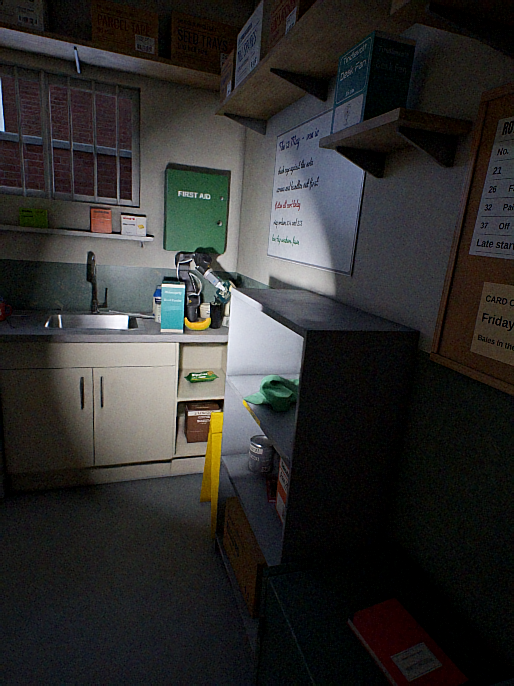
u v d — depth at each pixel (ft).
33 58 7.454
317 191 5.759
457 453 3.471
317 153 5.756
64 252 8.387
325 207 5.545
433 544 3.741
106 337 7.147
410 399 4.007
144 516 7.359
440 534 3.660
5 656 4.911
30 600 5.621
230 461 6.157
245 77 5.851
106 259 8.659
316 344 3.562
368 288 4.650
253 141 8.373
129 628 5.343
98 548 6.572
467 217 3.305
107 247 8.605
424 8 2.732
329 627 3.236
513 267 2.932
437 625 3.341
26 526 6.913
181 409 9.972
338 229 5.230
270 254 7.470
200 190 8.400
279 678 3.420
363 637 3.108
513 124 2.935
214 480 6.935
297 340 6.178
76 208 8.251
